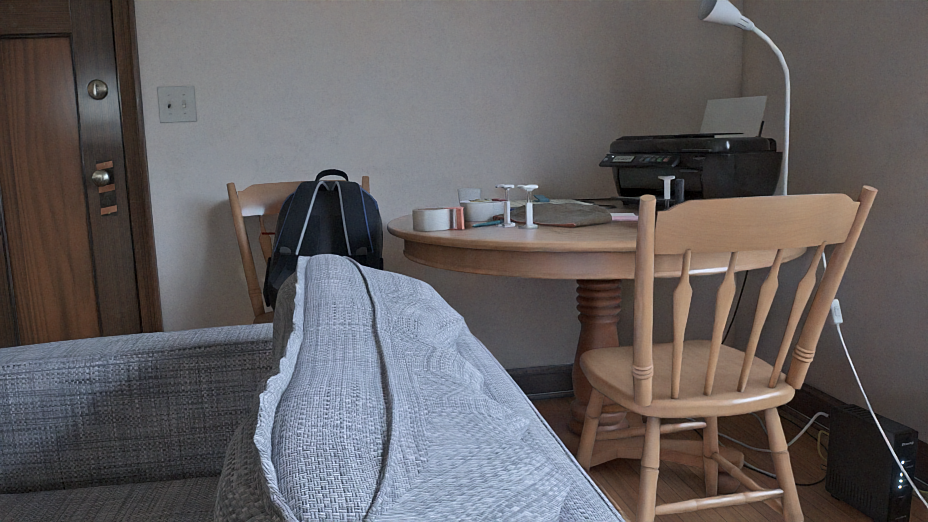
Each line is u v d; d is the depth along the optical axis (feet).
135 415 3.678
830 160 7.025
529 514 1.553
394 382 2.005
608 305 6.371
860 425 5.560
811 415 7.449
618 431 5.531
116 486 3.534
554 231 5.301
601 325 6.416
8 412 3.563
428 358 2.403
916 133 5.923
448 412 1.851
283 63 7.516
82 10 7.093
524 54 7.960
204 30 7.324
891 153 6.220
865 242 6.612
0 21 6.968
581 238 4.873
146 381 3.667
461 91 7.898
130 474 3.719
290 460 1.472
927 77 5.763
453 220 5.648
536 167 8.182
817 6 7.046
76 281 7.527
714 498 4.578
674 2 8.179
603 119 8.239
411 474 1.498
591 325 6.448
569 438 6.530
